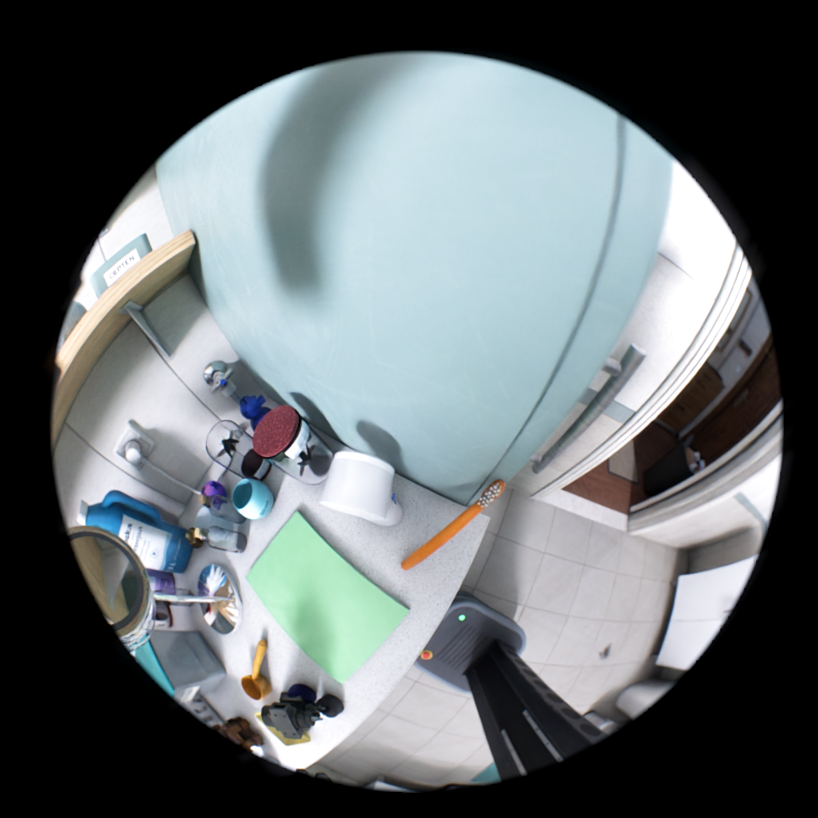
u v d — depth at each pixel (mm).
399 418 165
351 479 151
